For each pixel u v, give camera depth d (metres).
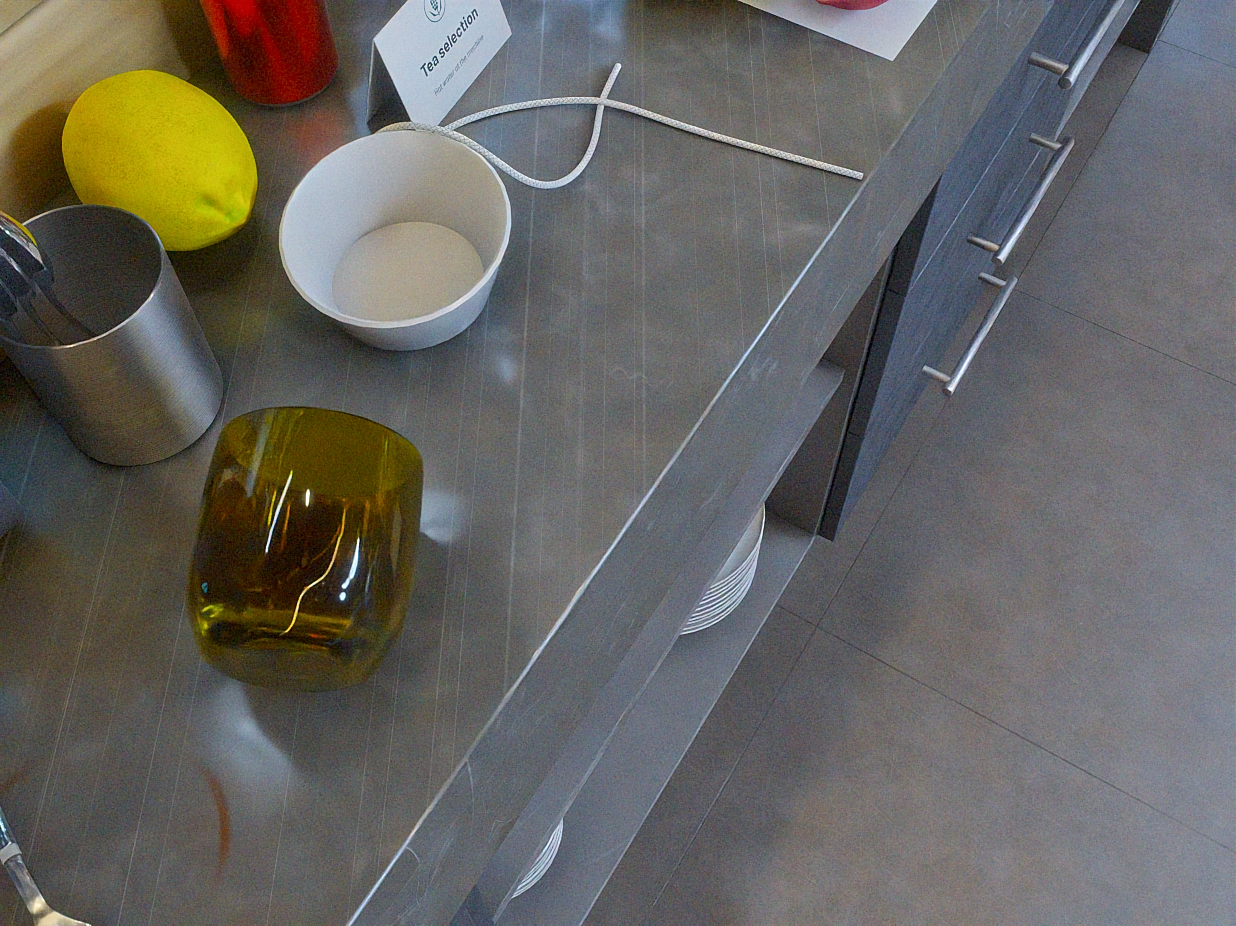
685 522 0.591
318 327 0.557
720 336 0.552
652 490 0.512
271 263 0.577
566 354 0.548
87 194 0.540
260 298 0.566
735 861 1.332
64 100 0.578
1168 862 1.327
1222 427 1.614
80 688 0.469
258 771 0.452
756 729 1.408
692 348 0.549
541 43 0.654
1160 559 1.515
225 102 0.633
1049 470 1.582
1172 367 1.664
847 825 1.351
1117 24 1.845
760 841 1.343
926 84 0.635
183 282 0.571
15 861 0.421
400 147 0.555
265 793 0.447
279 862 0.435
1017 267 1.757
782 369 0.625
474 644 0.477
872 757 1.390
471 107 0.629
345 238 0.570
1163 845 1.337
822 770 1.383
